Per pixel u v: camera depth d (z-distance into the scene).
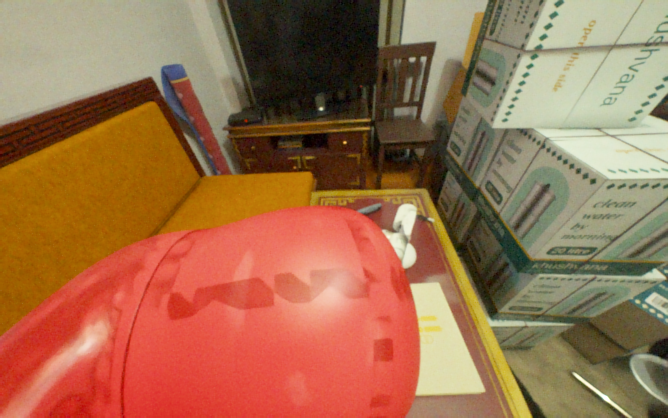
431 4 1.467
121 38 1.010
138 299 0.057
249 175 1.382
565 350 0.927
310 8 1.215
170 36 1.294
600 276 0.547
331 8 1.250
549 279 0.572
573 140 0.463
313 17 1.244
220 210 1.139
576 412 0.790
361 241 0.064
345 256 0.059
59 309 0.054
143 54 1.118
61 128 0.717
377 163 1.833
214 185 1.324
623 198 0.388
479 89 0.617
